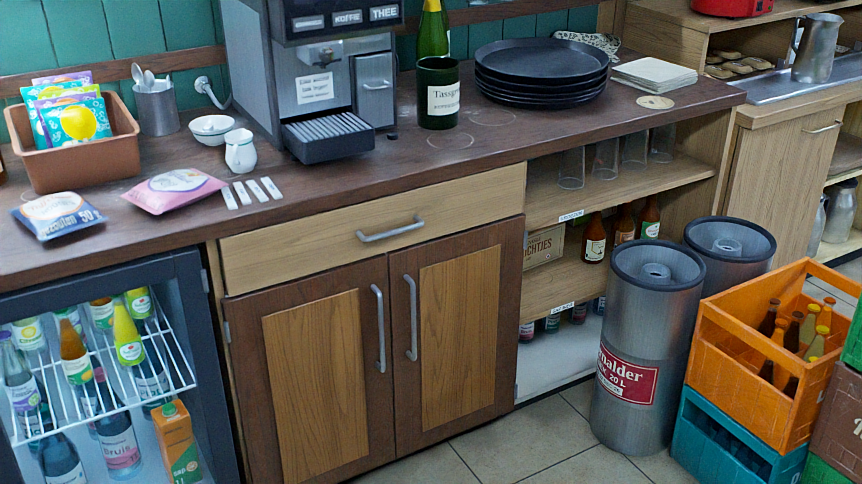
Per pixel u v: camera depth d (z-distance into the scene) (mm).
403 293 1824
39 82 1770
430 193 1735
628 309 1972
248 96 1844
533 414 2332
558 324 2501
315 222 1617
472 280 1912
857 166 2749
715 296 1925
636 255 2113
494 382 2124
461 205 1795
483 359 2059
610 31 2628
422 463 2166
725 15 2360
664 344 1986
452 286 1887
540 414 2332
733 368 1876
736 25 2367
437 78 1822
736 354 1959
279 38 1586
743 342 2009
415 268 1809
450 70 1822
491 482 2106
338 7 1594
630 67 2201
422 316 1881
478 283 1927
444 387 2031
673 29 2433
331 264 1684
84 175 1612
